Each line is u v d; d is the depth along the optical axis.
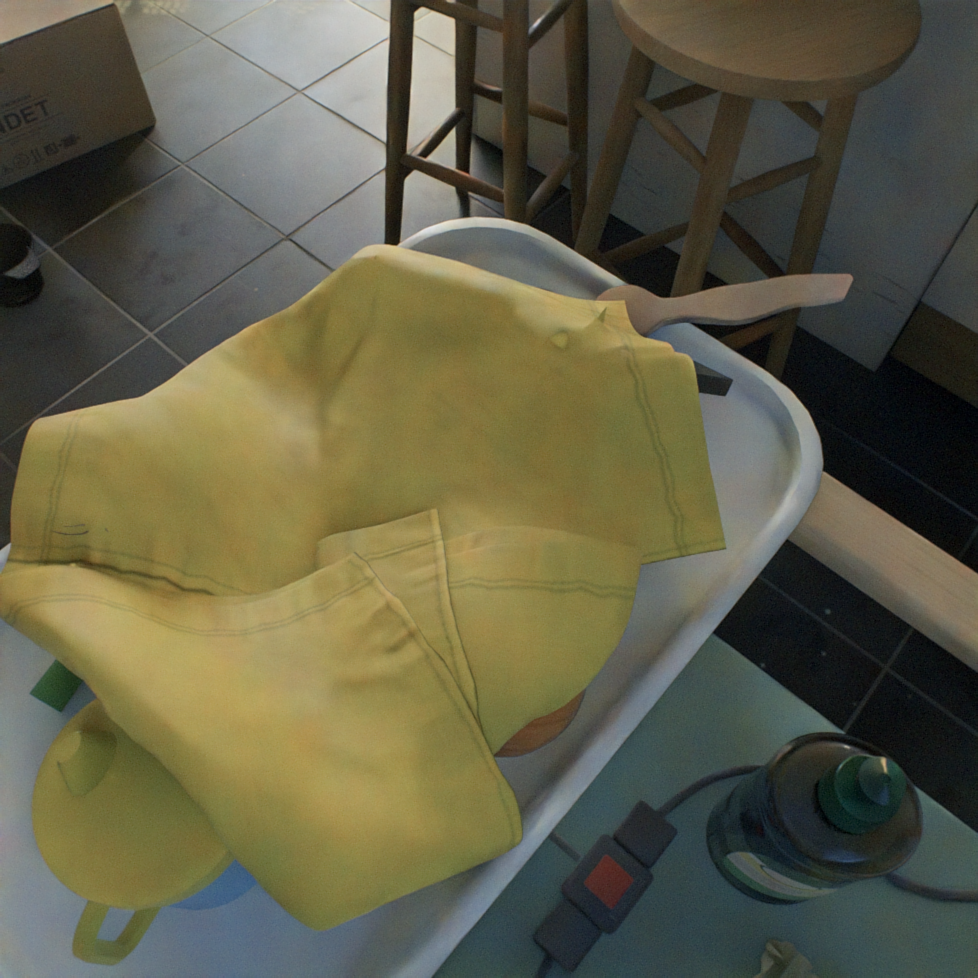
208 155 1.710
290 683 0.317
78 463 0.353
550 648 0.314
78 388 1.416
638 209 1.575
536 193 1.353
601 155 1.096
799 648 1.204
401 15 1.134
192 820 0.282
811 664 1.192
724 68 0.802
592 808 0.548
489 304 0.410
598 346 0.372
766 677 0.593
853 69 0.803
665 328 0.480
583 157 1.420
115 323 1.487
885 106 1.137
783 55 0.814
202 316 1.496
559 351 0.381
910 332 1.407
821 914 0.517
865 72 0.804
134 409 0.373
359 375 0.425
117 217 1.619
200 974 0.329
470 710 0.307
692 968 0.502
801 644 1.207
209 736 0.277
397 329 0.427
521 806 0.362
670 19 0.840
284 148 1.722
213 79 1.835
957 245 1.197
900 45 0.825
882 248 1.283
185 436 0.375
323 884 0.266
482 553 0.342
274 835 0.268
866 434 1.388
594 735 0.364
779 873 0.449
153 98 1.802
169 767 0.272
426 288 0.423
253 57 1.876
